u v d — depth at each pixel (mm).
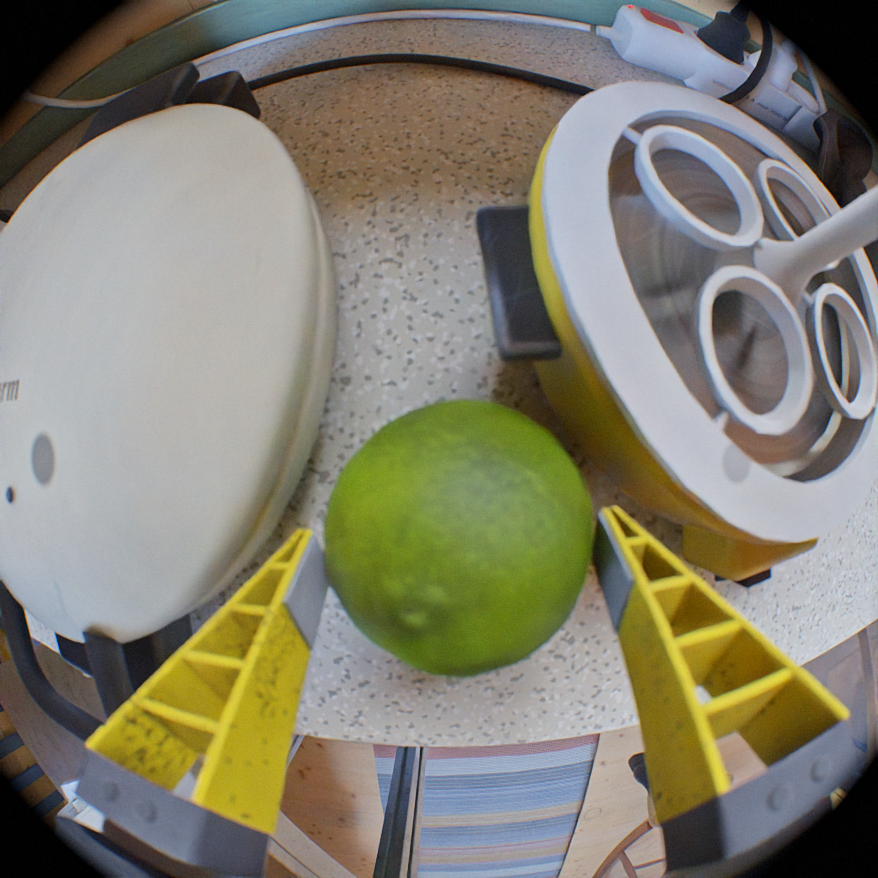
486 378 147
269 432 86
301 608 85
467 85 153
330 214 152
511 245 94
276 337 84
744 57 110
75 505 68
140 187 69
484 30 155
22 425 67
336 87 156
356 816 988
